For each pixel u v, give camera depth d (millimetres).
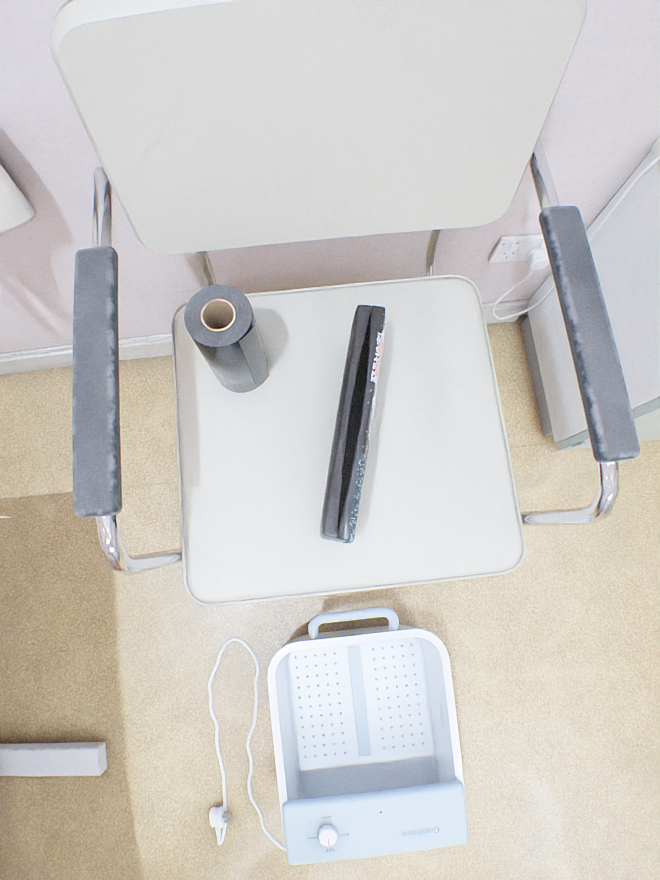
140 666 1070
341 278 973
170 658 1074
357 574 672
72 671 1067
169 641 1081
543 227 532
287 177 512
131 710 1051
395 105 444
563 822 998
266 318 744
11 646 1076
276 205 546
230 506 687
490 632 1084
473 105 449
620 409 481
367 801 844
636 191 721
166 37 364
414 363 725
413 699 1029
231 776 1024
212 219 555
